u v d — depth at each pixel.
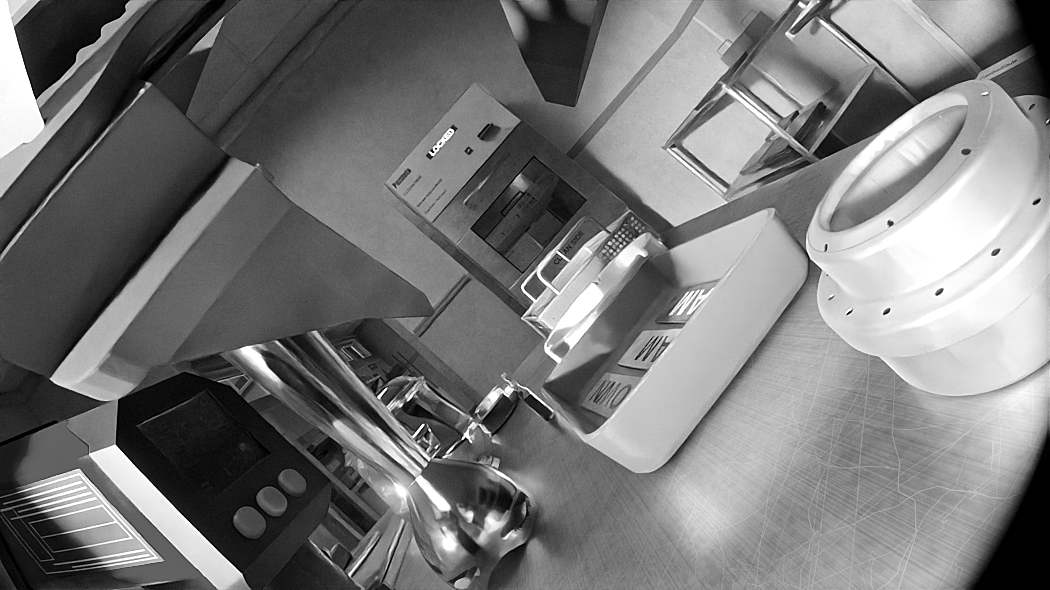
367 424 0.267
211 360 4.780
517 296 2.308
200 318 0.051
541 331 0.684
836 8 1.842
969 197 0.079
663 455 0.184
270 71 2.744
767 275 0.190
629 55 2.700
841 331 0.107
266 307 0.061
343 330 8.924
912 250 0.087
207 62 2.319
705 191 2.618
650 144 2.652
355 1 2.754
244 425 0.166
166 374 2.644
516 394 0.578
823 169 0.268
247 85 2.670
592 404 0.305
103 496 0.131
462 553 0.242
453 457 0.391
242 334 0.059
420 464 0.270
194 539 0.126
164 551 0.129
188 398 0.159
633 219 0.538
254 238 0.053
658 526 0.161
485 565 0.241
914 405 0.105
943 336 0.084
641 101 2.674
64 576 0.141
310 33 2.782
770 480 0.131
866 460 0.107
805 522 0.109
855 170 0.123
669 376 0.185
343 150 2.714
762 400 0.164
